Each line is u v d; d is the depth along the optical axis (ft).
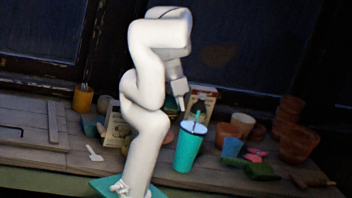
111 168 6.635
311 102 8.601
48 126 7.148
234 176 7.026
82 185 6.767
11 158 6.446
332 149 8.909
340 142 8.861
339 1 7.967
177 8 5.478
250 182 6.960
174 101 8.047
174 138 7.713
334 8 8.064
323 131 8.603
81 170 6.560
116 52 8.103
